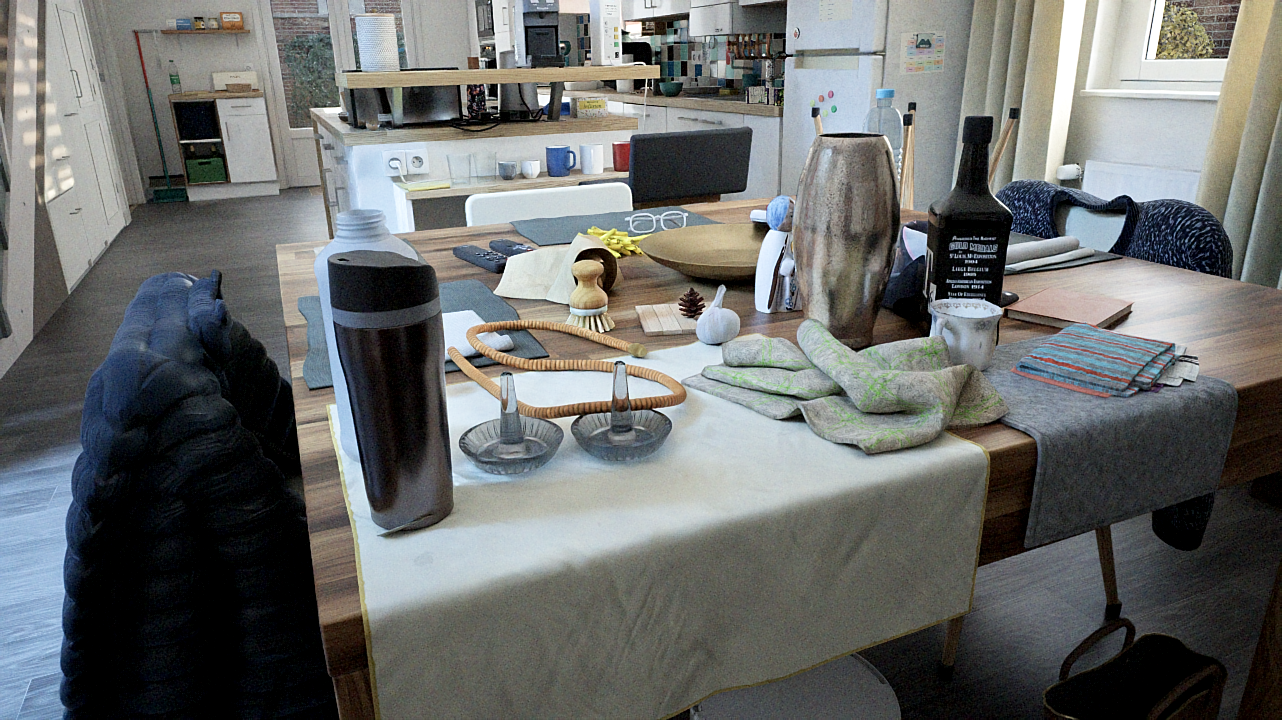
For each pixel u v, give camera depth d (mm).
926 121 3074
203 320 975
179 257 5180
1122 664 1323
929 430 753
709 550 650
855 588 731
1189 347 1003
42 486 2355
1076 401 846
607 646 638
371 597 564
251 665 949
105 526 835
